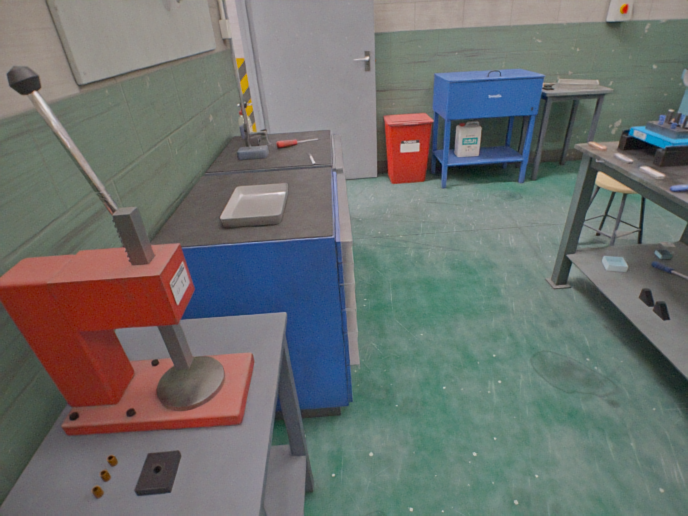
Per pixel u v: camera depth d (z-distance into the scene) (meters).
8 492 0.608
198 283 1.151
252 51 3.102
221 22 2.030
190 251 1.093
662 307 1.576
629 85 3.501
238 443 0.645
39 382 0.693
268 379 0.758
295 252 1.113
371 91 3.308
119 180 1.004
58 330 0.587
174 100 1.392
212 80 1.856
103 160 0.940
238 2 2.932
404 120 3.277
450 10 3.128
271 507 1.038
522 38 3.260
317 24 3.015
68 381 0.645
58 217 0.774
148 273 0.543
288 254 1.115
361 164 3.637
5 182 0.651
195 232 1.156
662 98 3.575
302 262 1.132
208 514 0.551
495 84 2.959
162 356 0.826
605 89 3.049
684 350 1.425
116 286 0.545
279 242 1.093
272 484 1.091
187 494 0.576
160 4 1.283
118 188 0.997
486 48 3.288
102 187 0.591
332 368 1.368
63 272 0.558
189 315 1.212
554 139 3.734
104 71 0.939
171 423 0.661
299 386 1.408
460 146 3.380
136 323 0.581
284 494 1.066
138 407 0.680
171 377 0.719
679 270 1.851
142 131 1.143
